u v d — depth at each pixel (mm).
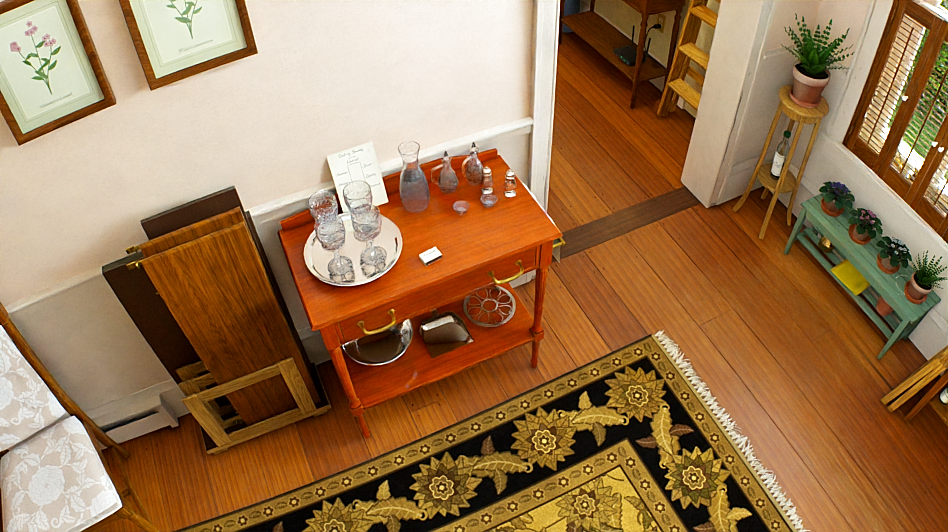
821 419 2361
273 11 1542
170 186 1754
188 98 1596
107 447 2162
